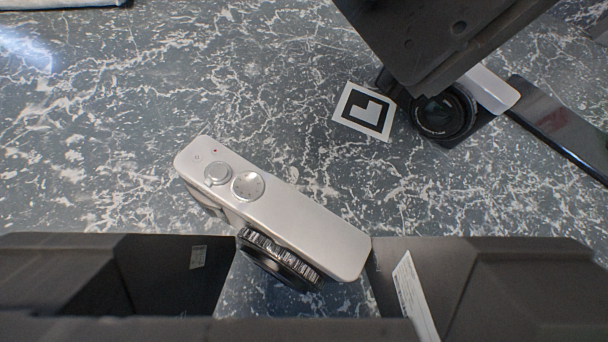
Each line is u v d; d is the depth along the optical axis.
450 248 0.057
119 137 0.192
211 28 0.265
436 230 0.203
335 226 0.120
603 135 0.283
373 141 0.234
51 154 0.178
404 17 0.082
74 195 0.168
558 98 0.317
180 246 0.074
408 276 0.078
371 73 0.277
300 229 0.116
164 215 0.172
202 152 0.129
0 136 0.177
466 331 0.052
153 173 0.184
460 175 0.233
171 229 0.169
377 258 0.110
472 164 0.242
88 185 0.173
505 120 0.280
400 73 0.084
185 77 0.230
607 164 0.262
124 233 0.051
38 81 0.202
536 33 0.386
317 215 0.121
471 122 0.203
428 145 0.243
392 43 0.085
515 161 0.254
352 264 0.113
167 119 0.207
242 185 0.120
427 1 0.078
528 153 0.262
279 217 0.117
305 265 0.119
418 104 0.225
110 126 0.195
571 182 0.254
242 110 0.224
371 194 0.208
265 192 0.122
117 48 0.231
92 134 0.190
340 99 0.250
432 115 0.234
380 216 0.200
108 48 0.229
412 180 0.221
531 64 0.343
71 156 0.180
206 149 0.130
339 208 0.197
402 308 0.082
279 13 0.297
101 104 0.202
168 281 0.067
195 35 0.256
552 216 0.230
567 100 0.319
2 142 0.176
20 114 0.187
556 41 0.385
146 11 0.260
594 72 0.362
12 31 0.220
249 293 0.160
